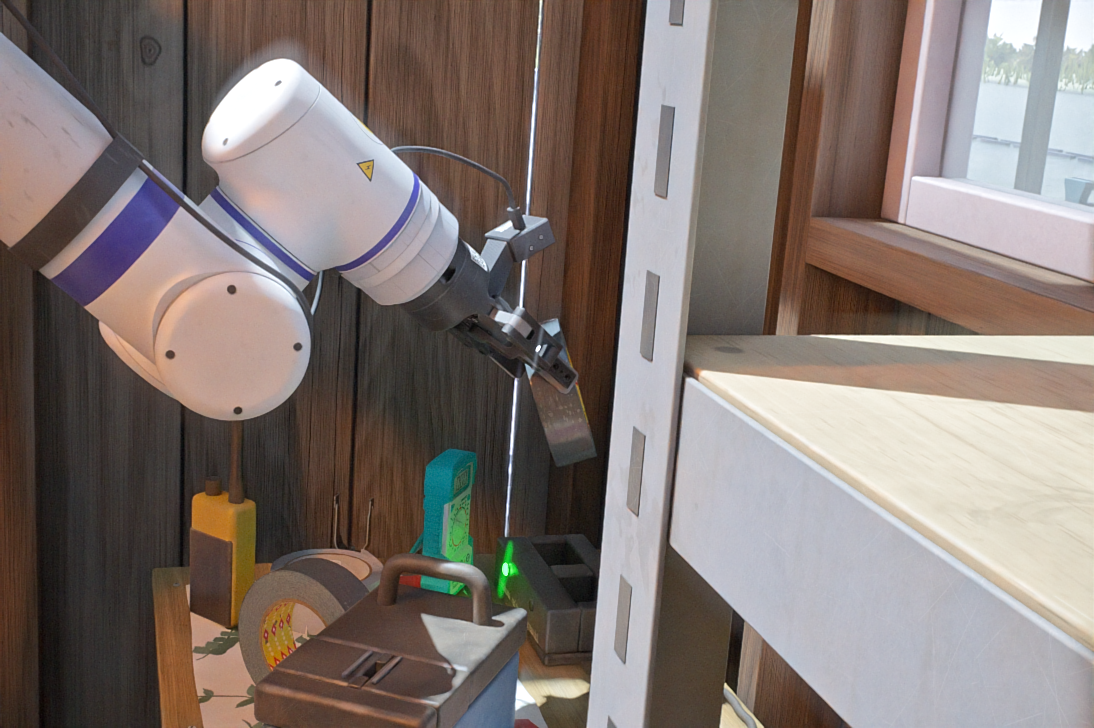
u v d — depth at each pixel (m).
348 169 1.067
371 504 1.491
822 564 0.259
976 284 0.941
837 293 1.190
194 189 1.522
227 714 1.197
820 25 1.146
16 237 0.893
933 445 0.273
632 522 0.346
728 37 0.341
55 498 1.563
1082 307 0.843
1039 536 0.227
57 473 1.557
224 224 1.061
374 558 1.433
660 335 0.328
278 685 0.965
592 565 1.429
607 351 1.605
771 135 0.350
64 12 1.443
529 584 1.374
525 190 1.624
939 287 0.983
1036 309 0.880
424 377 1.646
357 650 1.024
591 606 1.330
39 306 1.508
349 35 1.527
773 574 0.278
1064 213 0.957
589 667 1.324
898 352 0.351
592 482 1.641
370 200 1.082
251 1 1.491
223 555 1.338
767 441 0.280
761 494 0.283
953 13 1.112
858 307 1.199
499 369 1.670
